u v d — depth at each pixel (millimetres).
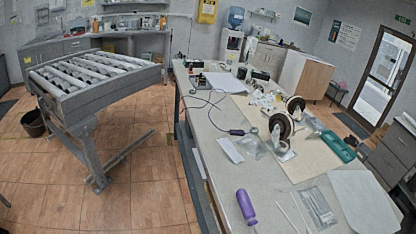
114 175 1269
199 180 1148
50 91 742
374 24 2156
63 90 805
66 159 1247
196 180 1144
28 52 1493
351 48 2835
